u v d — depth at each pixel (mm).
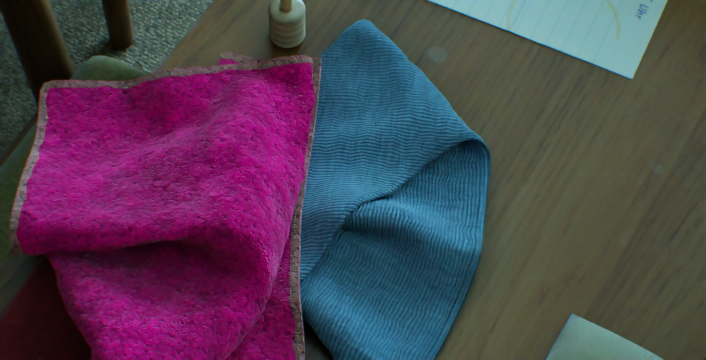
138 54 1798
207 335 740
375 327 780
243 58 858
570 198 830
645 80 869
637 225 822
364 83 852
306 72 841
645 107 860
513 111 857
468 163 835
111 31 1775
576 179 836
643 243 817
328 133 839
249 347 766
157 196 785
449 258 791
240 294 754
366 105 846
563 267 809
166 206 775
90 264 774
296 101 834
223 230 756
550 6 893
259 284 756
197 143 805
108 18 1754
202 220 760
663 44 882
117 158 820
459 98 861
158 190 788
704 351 786
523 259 811
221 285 763
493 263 810
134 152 822
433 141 829
